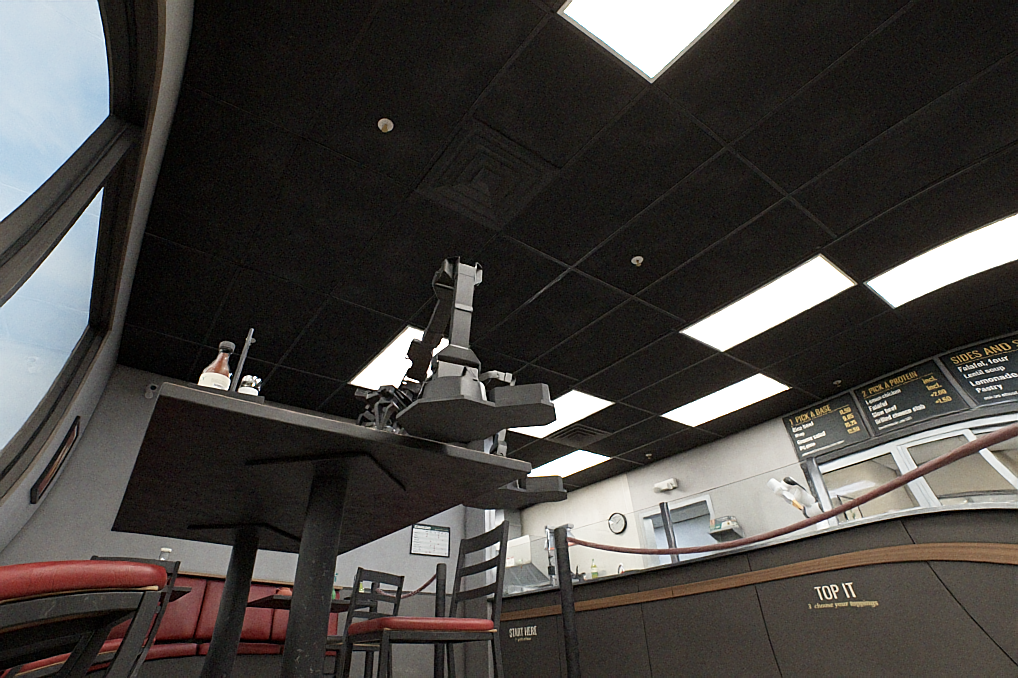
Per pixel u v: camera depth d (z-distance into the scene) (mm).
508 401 960
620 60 2301
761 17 2141
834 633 2608
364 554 4842
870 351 4581
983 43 2353
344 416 5457
